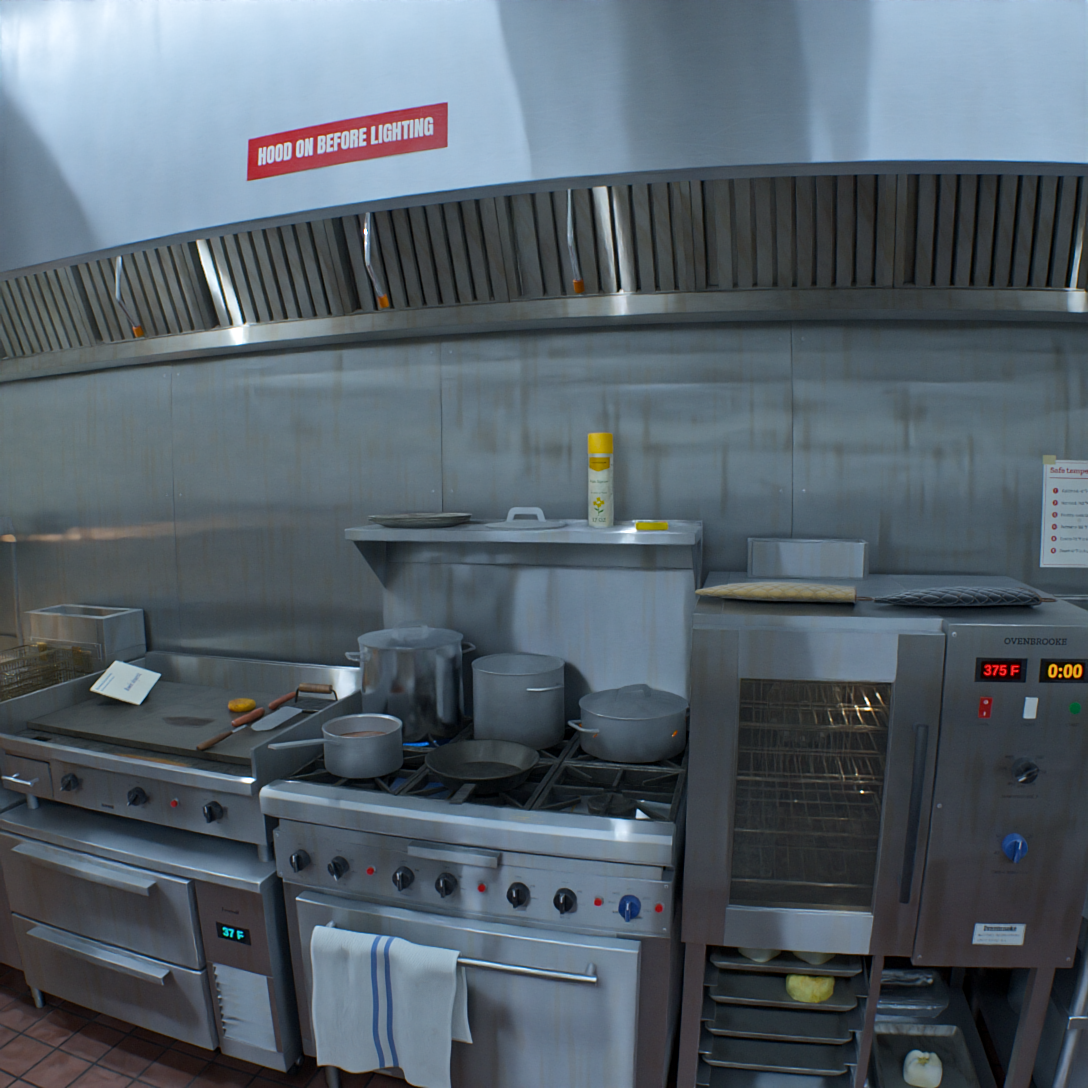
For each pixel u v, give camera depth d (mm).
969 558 1995
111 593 2724
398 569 2331
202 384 2542
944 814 1370
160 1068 1932
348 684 2414
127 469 2655
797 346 2063
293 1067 1938
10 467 2814
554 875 1606
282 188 1156
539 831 1564
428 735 2068
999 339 1922
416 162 1097
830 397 2053
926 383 1984
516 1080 1653
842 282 1902
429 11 1071
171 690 2495
